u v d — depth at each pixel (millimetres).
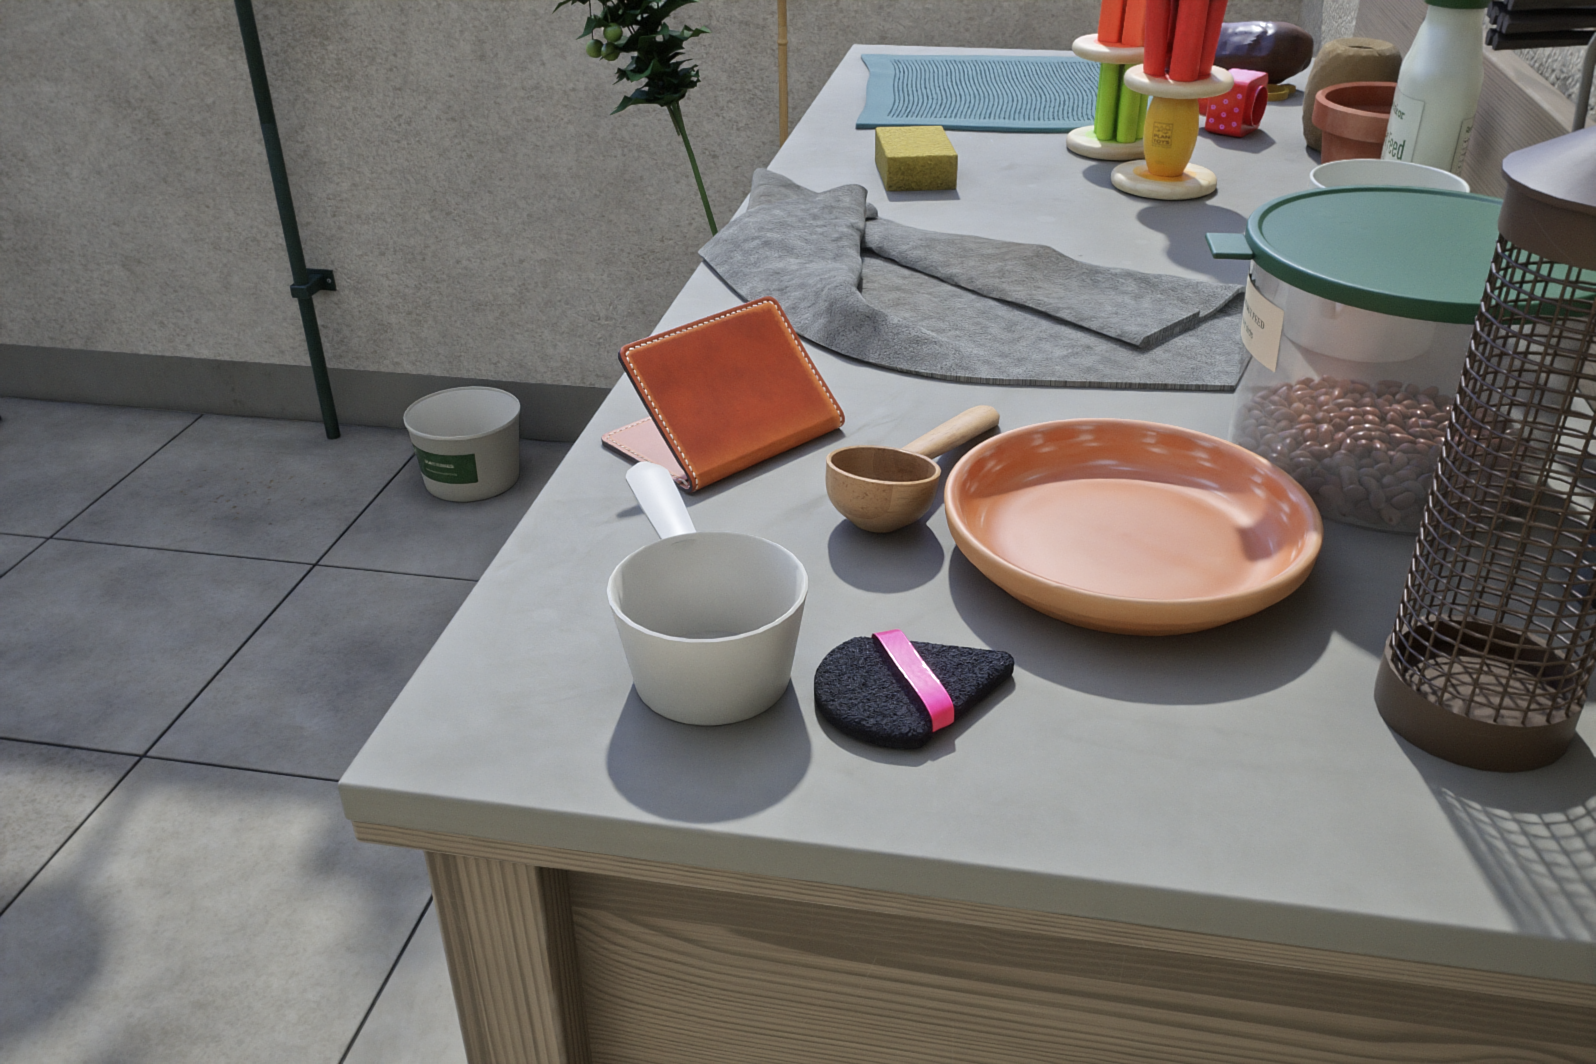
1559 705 469
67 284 2628
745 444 669
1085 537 598
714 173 2275
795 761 489
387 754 494
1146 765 486
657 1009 572
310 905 1604
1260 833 456
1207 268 906
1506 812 464
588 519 635
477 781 482
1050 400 738
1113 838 455
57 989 1502
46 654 2033
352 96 2323
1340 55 1087
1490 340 428
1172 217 995
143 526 2349
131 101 2404
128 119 2424
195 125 2405
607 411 732
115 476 2503
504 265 2435
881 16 2097
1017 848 451
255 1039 1444
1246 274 896
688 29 1813
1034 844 453
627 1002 573
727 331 690
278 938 1561
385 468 2519
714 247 923
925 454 640
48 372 2742
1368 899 431
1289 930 434
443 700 521
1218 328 811
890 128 1107
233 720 1898
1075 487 640
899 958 529
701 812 467
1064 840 454
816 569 597
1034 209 1013
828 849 454
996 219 995
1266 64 1279
